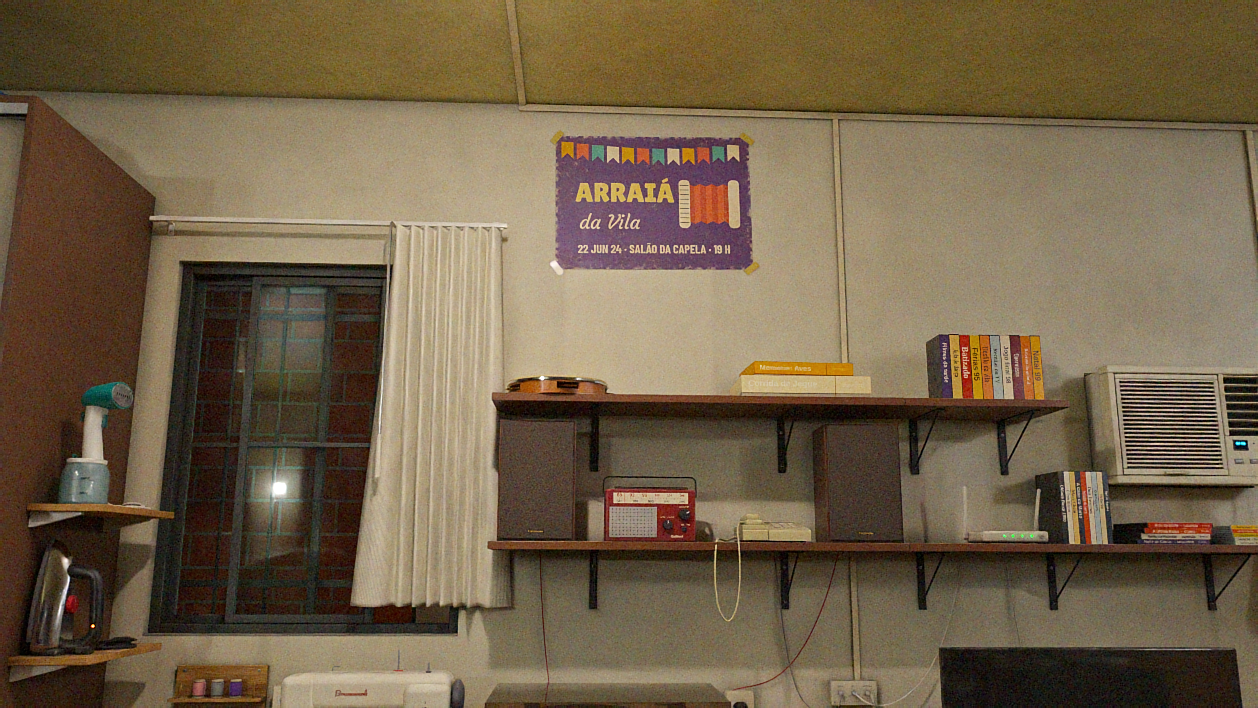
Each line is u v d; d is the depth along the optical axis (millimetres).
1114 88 2771
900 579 2670
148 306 2709
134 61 2644
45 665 2095
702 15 2410
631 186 2850
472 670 2565
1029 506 2728
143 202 2691
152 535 2592
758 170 2883
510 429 2476
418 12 2402
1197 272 2892
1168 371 2696
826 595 2639
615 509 2507
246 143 2816
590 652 2589
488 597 2538
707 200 2854
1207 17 2409
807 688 2600
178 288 2736
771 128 2911
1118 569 2706
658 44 2546
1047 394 2794
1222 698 2366
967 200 2899
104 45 2563
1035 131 2954
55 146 2239
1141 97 2824
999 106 2884
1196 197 2939
